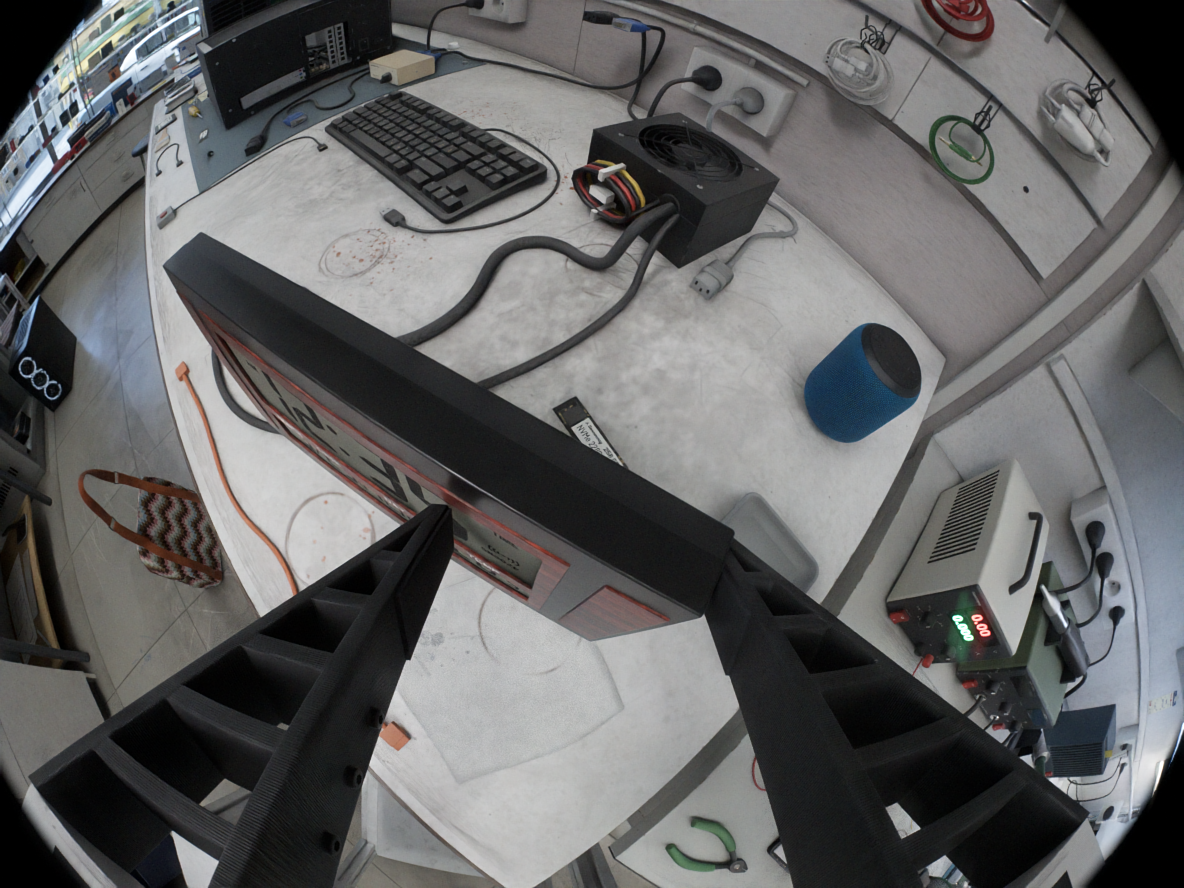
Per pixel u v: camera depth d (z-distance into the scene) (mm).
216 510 270
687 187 343
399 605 65
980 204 291
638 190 371
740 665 68
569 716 262
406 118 451
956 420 478
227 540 265
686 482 335
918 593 369
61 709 400
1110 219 134
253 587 257
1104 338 211
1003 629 273
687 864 290
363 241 381
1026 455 390
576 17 478
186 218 376
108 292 1240
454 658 266
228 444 290
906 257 423
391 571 70
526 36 569
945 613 336
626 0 404
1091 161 105
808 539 332
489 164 418
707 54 385
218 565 974
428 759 238
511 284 380
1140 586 206
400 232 390
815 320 424
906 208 379
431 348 346
